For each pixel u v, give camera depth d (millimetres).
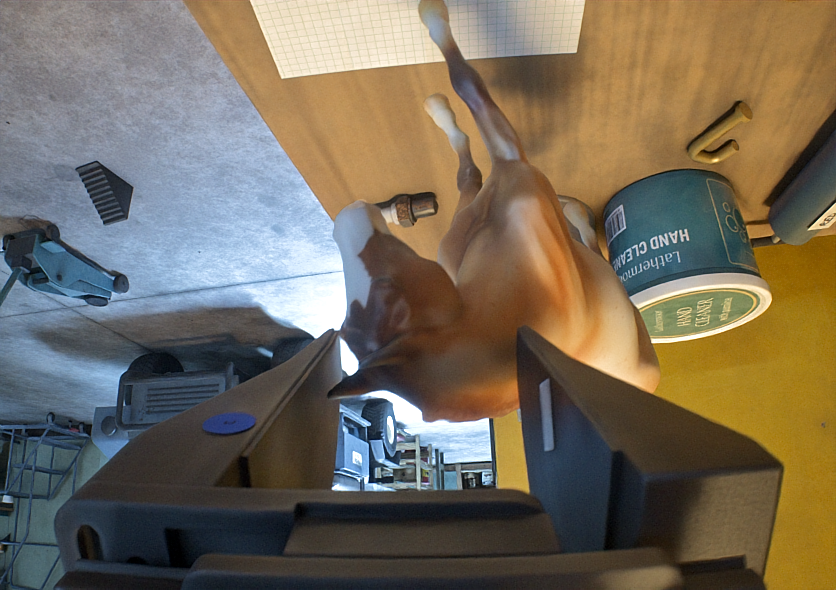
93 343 3513
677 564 65
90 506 67
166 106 1635
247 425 90
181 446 83
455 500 69
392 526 66
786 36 309
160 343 3539
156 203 2106
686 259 411
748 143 407
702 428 84
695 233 416
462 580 55
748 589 59
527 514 68
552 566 56
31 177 1892
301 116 374
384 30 311
